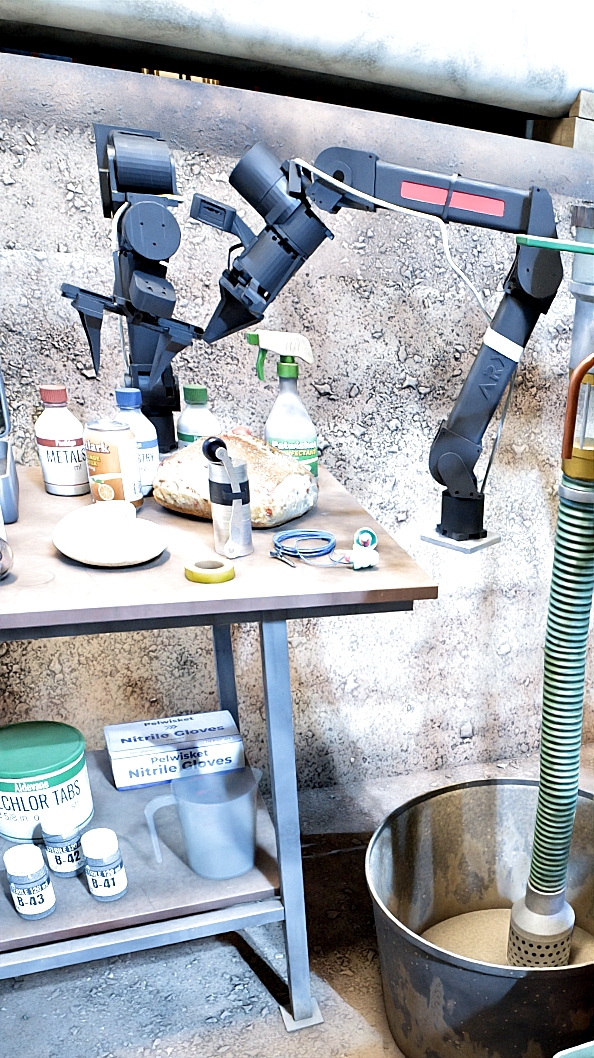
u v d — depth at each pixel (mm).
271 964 1579
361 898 1759
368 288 1960
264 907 1333
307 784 2048
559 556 1223
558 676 1305
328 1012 1504
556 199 2071
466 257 2038
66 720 1854
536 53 2135
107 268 1728
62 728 1394
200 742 1538
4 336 1716
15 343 1727
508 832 1646
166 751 1502
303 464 1422
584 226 997
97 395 1816
